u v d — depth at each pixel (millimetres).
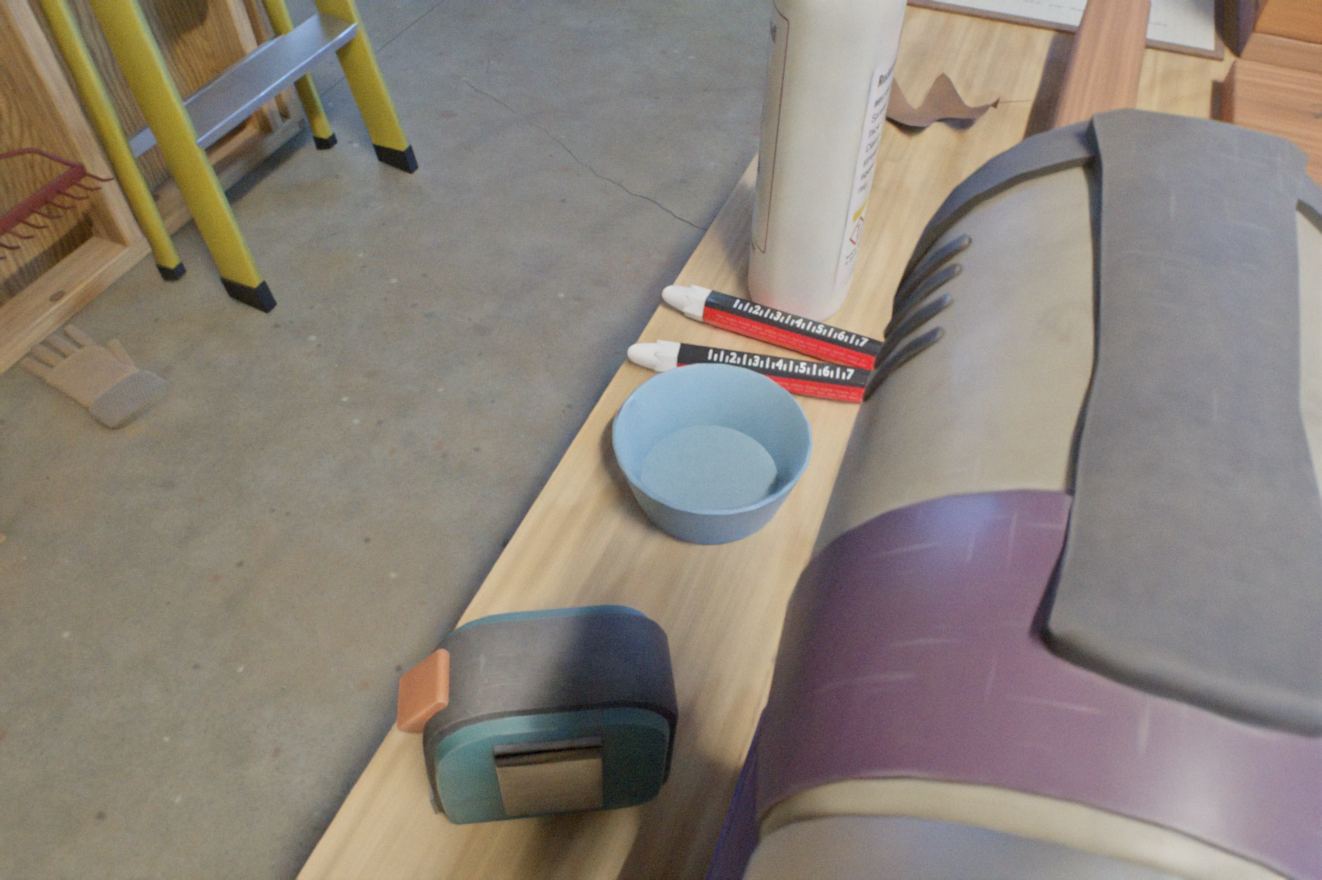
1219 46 614
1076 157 112
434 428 1436
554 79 2132
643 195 1833
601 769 254
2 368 1512
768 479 375
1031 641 70
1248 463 76
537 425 1440
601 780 260
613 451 390
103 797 1066
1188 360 84
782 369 401
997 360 93
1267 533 72
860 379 397
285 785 1076
